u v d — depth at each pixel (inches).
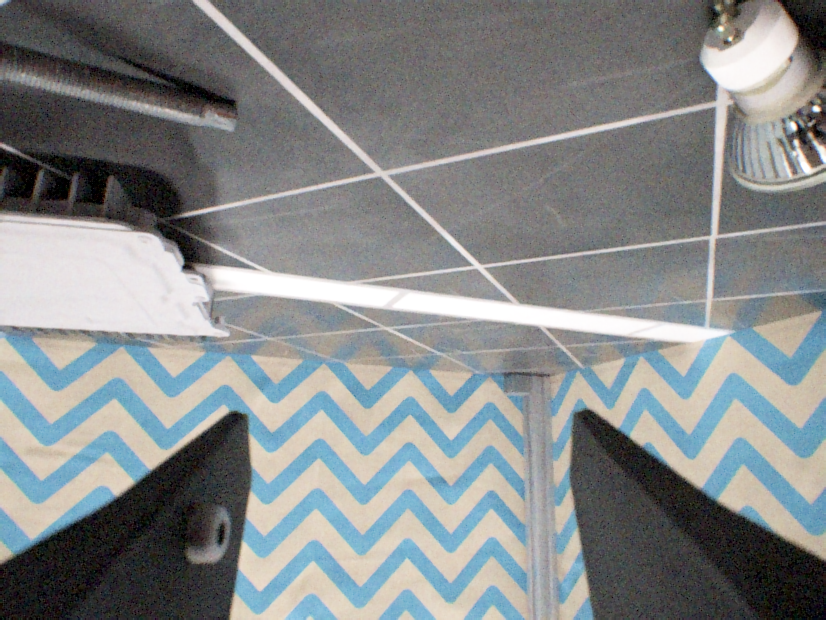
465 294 18.20
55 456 25.36
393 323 22.02
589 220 12.68
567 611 29.65
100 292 13.21
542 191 11.42
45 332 17.59
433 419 31.56
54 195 11.36
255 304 19.86
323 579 27.89
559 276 16.33
